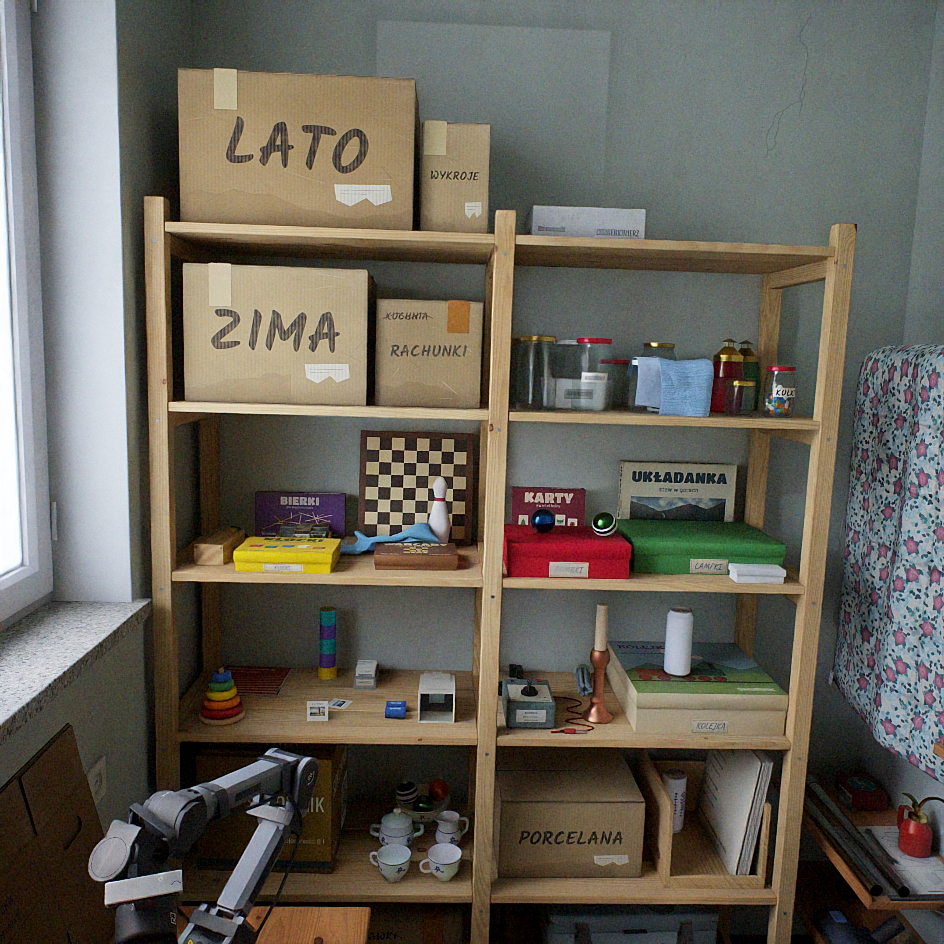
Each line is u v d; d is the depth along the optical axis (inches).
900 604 75.93
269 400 72.62
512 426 89.50
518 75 84.51
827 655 94.40
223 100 69.01
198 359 71.77
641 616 92.99
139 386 71.30
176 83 78.82
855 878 75.49
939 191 83.70
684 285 88.04
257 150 69.67
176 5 78.24
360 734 75.96
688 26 84.42
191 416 78.49
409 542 81.04
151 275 69.29
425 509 86.62
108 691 66.29
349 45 83.55
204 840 80.25
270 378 72.36
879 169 87.06
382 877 80.51
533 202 86.31
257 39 83.18
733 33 84.66
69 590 70.38
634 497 88.28
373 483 86.52
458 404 74.16
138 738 73.31
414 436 86.91
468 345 73.44
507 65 84.34
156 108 73.64
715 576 77.50
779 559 78.09
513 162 85.68
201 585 90.76
